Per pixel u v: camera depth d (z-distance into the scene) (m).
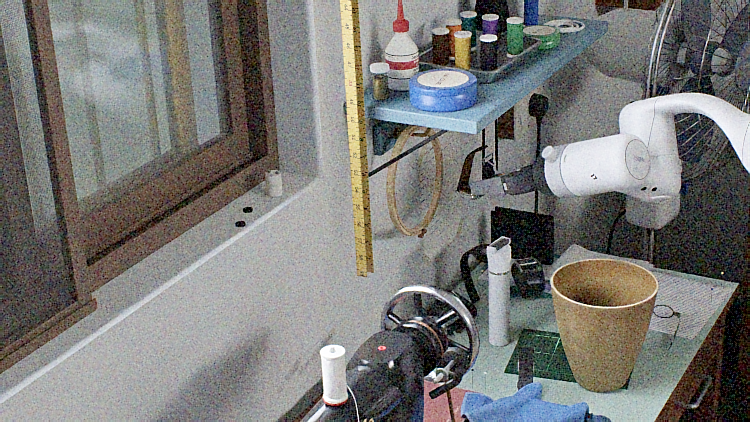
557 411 1.631
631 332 1.750
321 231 1.749
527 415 1.644
